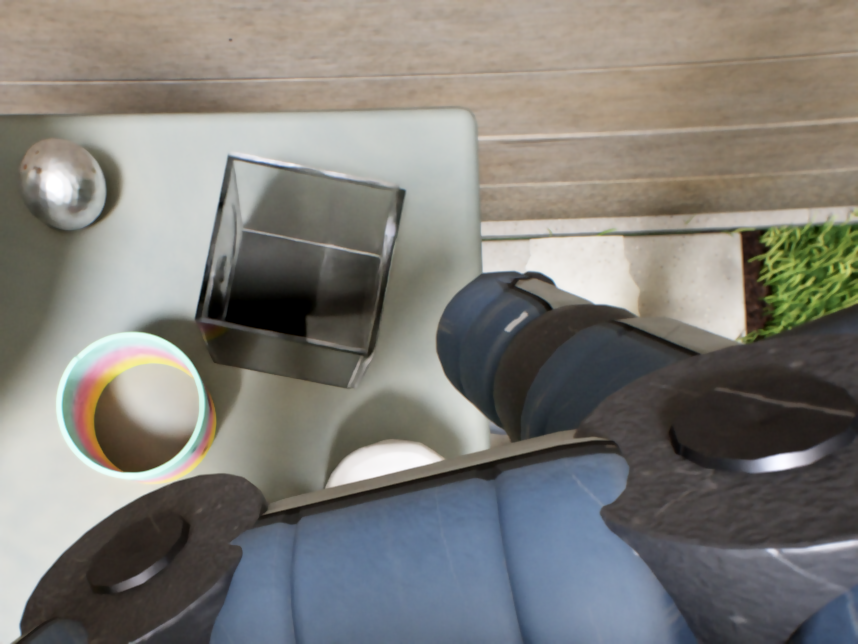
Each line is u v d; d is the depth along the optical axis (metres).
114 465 0.365
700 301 1.113
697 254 1.117
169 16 0.642
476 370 0.082
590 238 1.113
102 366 0.341
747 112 0.835
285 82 0.741
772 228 1.108
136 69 0.712
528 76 0.746
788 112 0.841
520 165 0.927
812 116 0.853
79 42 0.673
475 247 0.376
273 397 0.368
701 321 1.111
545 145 0.881
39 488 0.364
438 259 0.374
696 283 1.114
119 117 0.377
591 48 0.706
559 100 0.791
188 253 0.372
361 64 0.714
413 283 0.373
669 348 0.056
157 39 0.670
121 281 0.371
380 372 0.370
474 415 0.369
